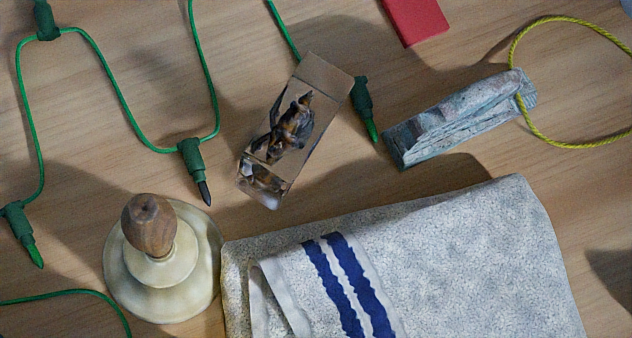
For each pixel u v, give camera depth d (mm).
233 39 447
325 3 454
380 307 392
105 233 424
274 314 400
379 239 393
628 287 434
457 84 449
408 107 445
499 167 442
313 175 436
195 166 421
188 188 431
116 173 430
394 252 393
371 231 394
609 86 454
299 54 445
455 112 374
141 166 431
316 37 450
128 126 435
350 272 391
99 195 427
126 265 370
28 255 420
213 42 446
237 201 431
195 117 438
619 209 441
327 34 451
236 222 429
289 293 392
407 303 393
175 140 435
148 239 279
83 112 435
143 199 266
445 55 452
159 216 270
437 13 450
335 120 442
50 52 440
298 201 433
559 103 451
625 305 432
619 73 456
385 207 418
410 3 450
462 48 453
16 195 425
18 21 442
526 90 443
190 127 437
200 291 406
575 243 437
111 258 410
